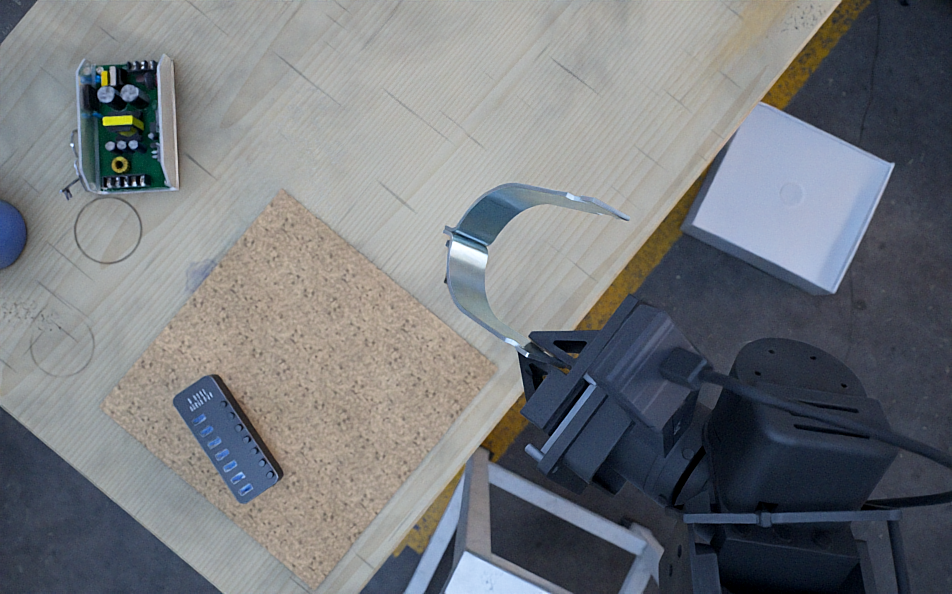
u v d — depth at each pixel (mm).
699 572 309
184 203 779
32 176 782
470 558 840
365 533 766
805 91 1679
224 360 770
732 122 775
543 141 776
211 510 768
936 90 1675
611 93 777
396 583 1654
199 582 1660
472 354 767
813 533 320
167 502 769
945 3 1681
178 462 767
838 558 314
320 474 765
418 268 774
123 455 771
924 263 1663
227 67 783
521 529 1655
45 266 778
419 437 765
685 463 371
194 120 782
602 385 290
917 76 1677
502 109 778
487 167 776
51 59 786
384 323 769
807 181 1576
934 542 1643
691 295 1667
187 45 784
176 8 786
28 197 781
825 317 1662
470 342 771
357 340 769
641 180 774
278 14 784
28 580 1664
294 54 783
